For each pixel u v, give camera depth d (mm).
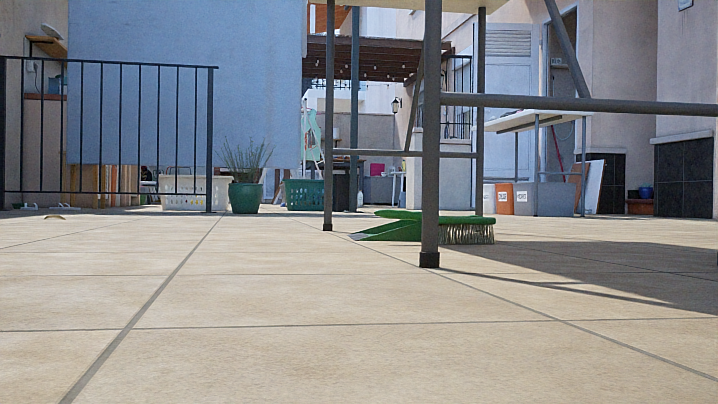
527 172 7112
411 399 307
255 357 384
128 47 4487
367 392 317
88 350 395
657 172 5145
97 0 4450
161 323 483
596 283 765
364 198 13159
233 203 4025
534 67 7109
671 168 4980
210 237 1550
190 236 1578
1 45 4535
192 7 4560
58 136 5054
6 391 310
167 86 4534
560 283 760
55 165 5051
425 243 915
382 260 1019
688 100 4814
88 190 5095
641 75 6225
